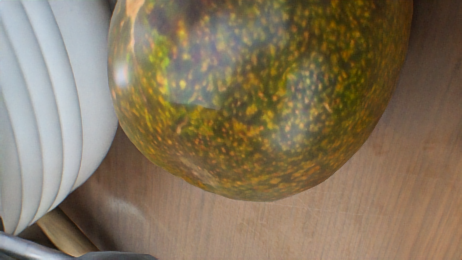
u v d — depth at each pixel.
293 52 0.218
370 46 0.226
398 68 0.245
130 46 0.232
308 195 0.344
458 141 0.281
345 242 0.342
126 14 0.236
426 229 0.309
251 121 0.224
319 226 0.349
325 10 0.219
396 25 0.235
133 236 0.455
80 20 0.321
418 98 0.284
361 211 0.328
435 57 0.272
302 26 0.217
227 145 0.229
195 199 0.399
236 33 0.218
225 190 0.246
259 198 0.248
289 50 0.218
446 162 0.289
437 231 0.306
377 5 0.225
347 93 0.227
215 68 0.220
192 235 0.416
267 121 0.224
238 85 0.220
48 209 0.362
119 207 0.450
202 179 0.246
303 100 0.223
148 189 0.423
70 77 0.322
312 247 0.358
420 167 0.297
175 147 0.237
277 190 0.244
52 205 0.366
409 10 0.244
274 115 0.224
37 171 0.329
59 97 0.322
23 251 0.103
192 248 0.421
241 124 0.225
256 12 0.217
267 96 0.221
